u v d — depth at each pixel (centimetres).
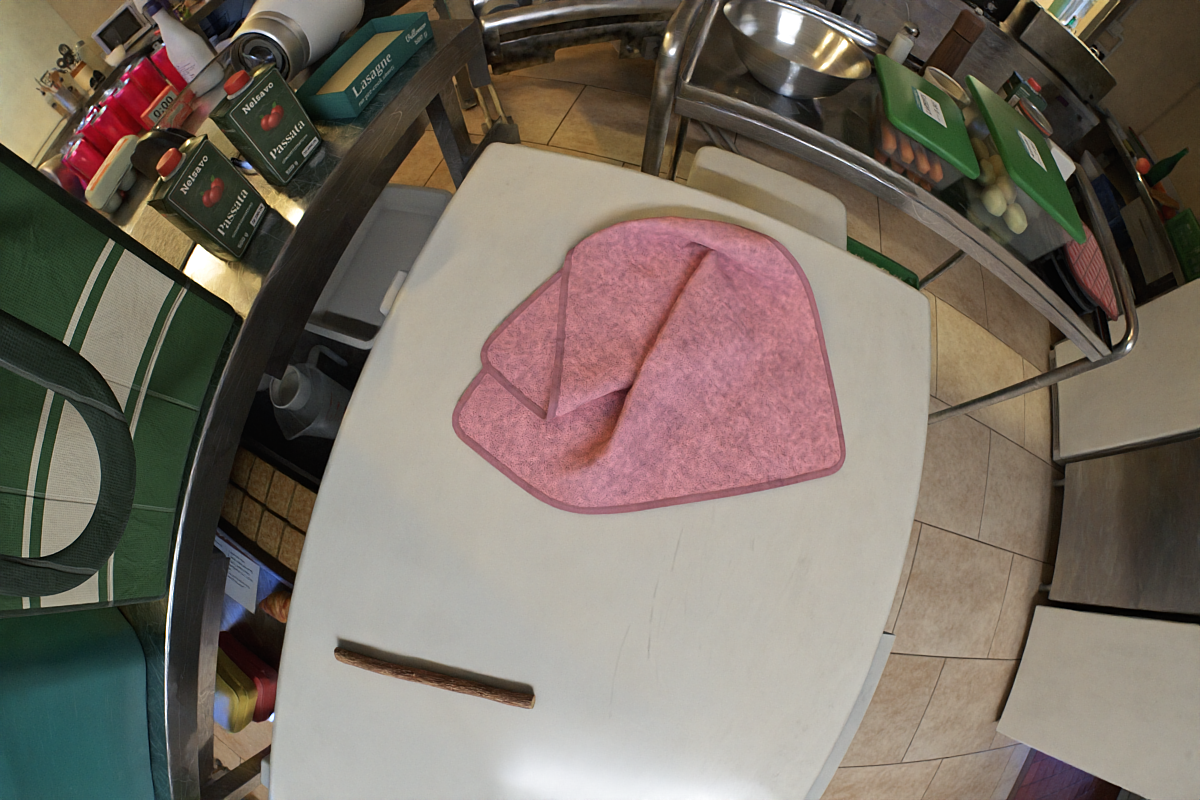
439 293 34.9
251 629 61.4
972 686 93.8
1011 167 23.6
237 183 26.7
